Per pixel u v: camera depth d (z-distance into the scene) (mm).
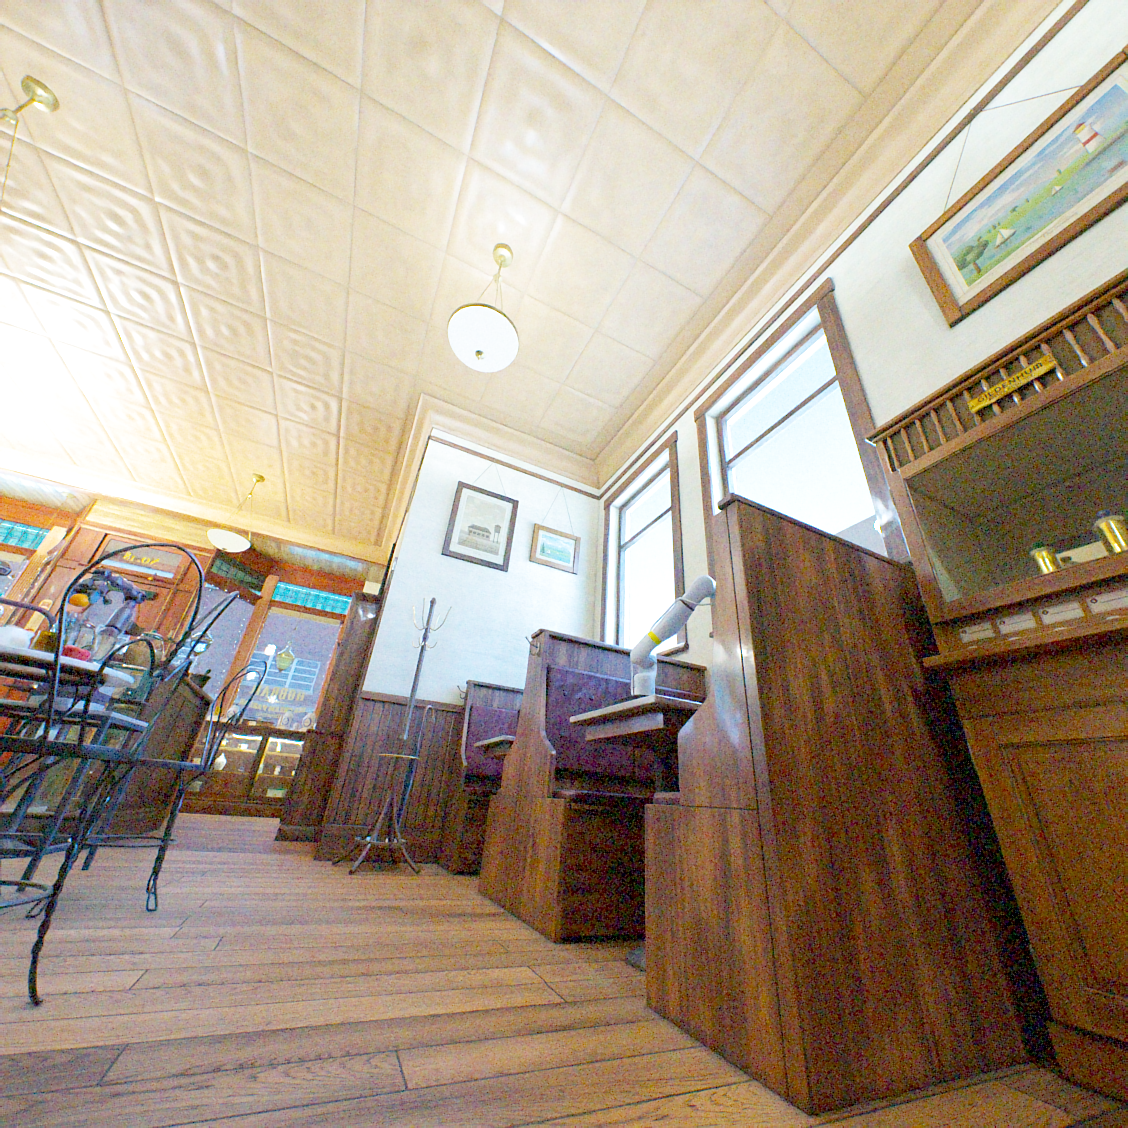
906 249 2346
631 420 4473
